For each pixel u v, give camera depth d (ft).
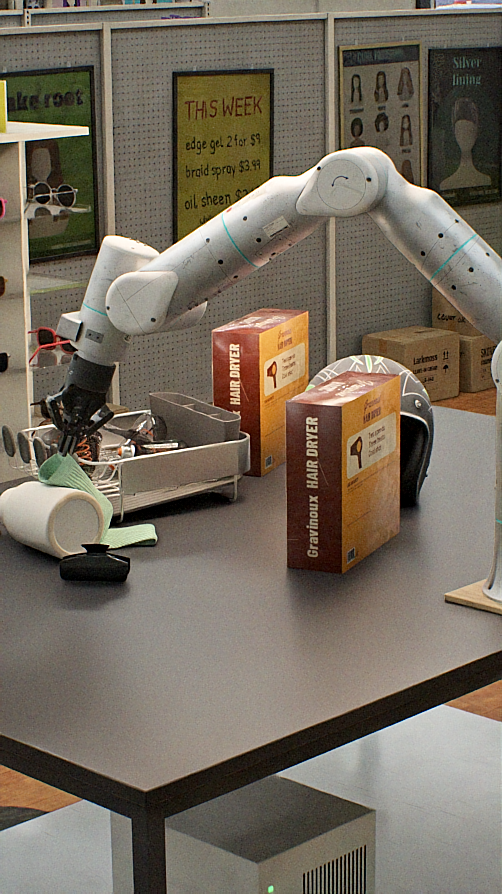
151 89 25.780
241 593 10.663
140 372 26.411
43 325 25.166
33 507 11.241
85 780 8.421
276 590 10.704
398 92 28.997
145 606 10.474
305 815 11.201
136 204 25.912
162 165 26.114
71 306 25.431
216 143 26.690
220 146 26.748
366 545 11.253
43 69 24.483
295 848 10.811
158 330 10.724
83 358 11.194
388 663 9.584
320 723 8.865
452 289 10.341
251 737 8.707
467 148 30.248
